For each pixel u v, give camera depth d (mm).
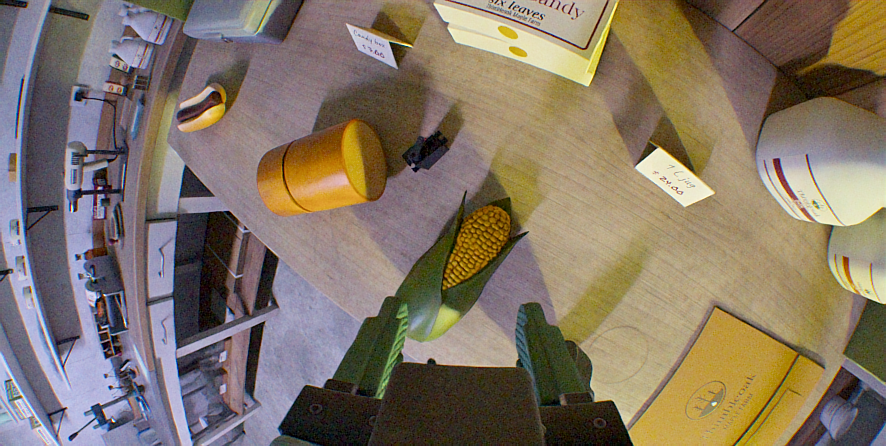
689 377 206
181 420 989
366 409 69
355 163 238
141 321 676
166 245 730
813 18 67
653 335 222
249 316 1381
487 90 255
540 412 68
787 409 146
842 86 79
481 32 221
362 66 293
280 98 335
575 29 173
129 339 800
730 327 190
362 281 311
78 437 571
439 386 54
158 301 757
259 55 347
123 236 644
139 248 619
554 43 179
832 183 84
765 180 165
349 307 320
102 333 835
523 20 184
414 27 272
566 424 63
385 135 290
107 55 557
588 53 172
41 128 379
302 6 318
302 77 321
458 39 250
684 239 209
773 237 171
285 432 57
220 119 383
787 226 163
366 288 311
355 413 67
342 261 318
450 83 265
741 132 179
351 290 317
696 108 194
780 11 96
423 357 296
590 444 55
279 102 335
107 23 481
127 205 608
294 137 329
